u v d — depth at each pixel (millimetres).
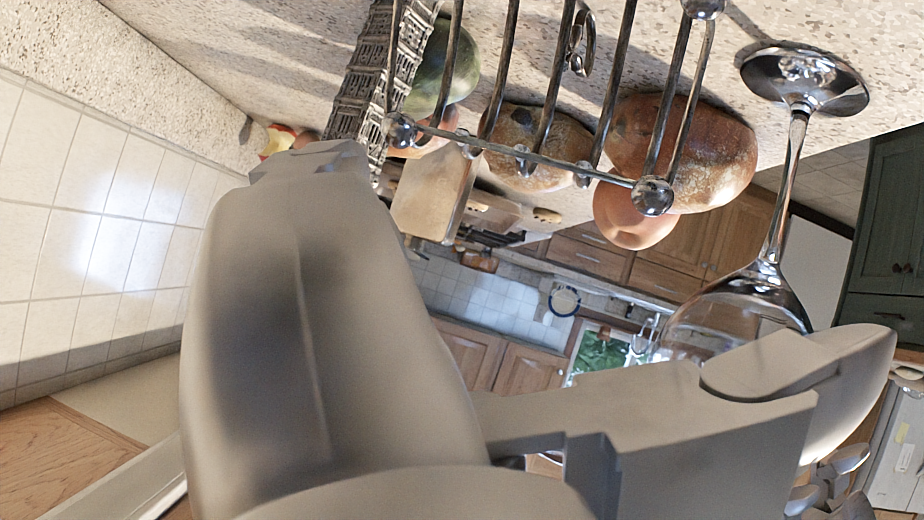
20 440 467
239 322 69
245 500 54
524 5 286
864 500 320
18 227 477
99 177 605
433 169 631
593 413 82
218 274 76
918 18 156
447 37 316
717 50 258
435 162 631
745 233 3164
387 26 279
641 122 334
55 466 460
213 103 816
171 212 826
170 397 778
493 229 1292
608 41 295
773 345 94
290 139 965
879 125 252
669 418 79
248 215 91
